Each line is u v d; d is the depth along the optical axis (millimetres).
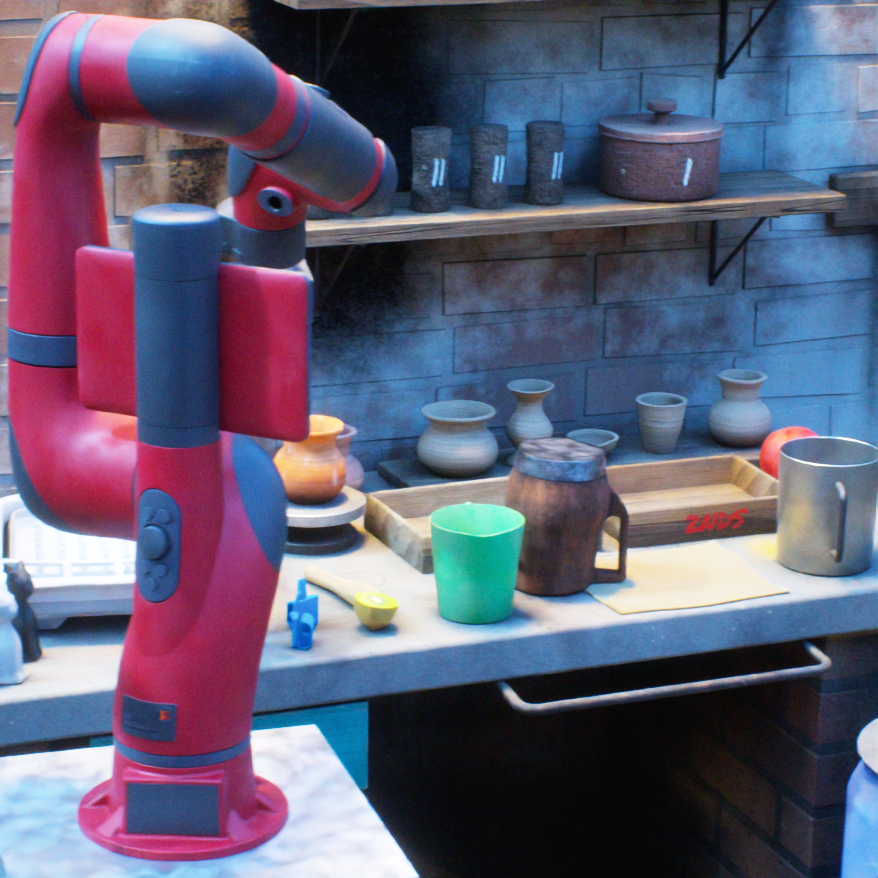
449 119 3646
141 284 2388
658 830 3823
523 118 3687
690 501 3577
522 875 4035
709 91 3790
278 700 3000
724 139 3818
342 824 2551
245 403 2430
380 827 2546
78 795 2606
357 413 3714
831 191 3701
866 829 3100
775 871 3488
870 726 3217
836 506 3279
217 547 2462
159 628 2454
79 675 2943
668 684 3742
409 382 3734
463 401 3675
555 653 3123
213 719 2474
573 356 3822
